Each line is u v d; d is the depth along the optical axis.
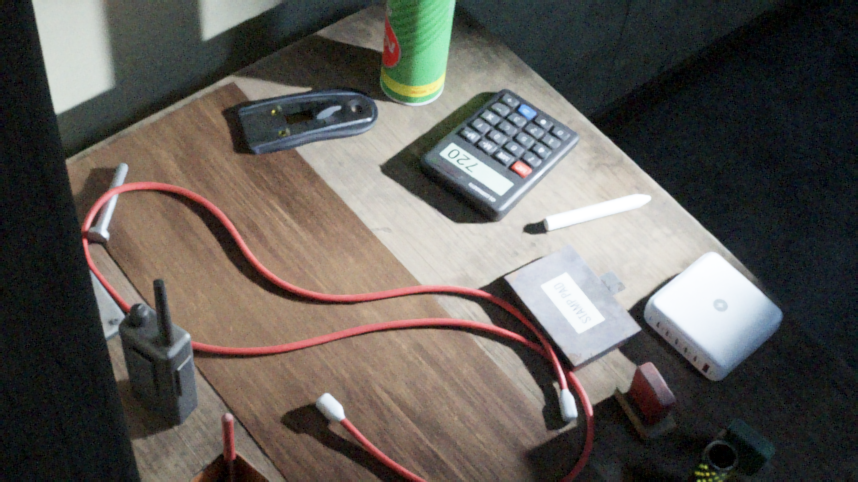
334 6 1.551
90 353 0.536
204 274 1.190
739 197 2.278
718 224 2.238
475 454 1.104
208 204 1.229
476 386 1.144
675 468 1.111
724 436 1.085
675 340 1.169
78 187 1.237
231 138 1.288
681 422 1.139
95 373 0.550
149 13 1.343
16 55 0.389
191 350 1.033
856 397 1.167
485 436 1.115
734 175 2.308
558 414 1.134
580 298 1.188
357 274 1.204
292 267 1.203
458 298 1.198
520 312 1.187
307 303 1.181
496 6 1.795
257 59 1.525
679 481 1.104
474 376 1.150
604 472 1.104
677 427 1.135
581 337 1.163
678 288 1.187
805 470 1.118
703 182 2.291
